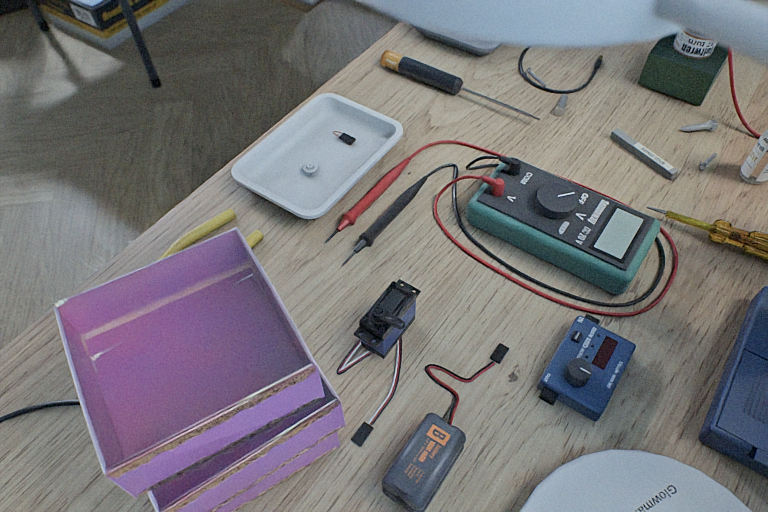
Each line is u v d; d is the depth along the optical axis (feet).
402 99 1.925
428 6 0.477
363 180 1.705
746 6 0.405
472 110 1.892
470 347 1.379
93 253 4.608
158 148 5.325
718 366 1.349
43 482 1.196
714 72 1.805
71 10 6.103
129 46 6.274
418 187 1.656
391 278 1.498
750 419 1.199
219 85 5.872
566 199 1.490
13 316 4.264
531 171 1.594
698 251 1.548
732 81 1.760
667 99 1.923
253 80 5.919
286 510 1.163
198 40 6.338
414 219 1.616
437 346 1.381
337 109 1.855
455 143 1.793
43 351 1.374
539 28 0.463
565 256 1.457
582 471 1.152
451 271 1.511
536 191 1.549
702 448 1.236
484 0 0.454
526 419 1.274
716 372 1.340
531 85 1.968
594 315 1.431
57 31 6.445
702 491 1.127
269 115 5.596
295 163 1.736
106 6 5.972
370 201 1.620
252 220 1.615
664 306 1.446
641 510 1.096
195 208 1.641
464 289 1.477
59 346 1.382
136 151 5.302
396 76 1.999
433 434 1.158
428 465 1.122
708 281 1.491
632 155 1.766
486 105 1.906
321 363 1.355
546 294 1.457
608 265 1.414
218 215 1.585
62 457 1.226
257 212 1.632
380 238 1.576
